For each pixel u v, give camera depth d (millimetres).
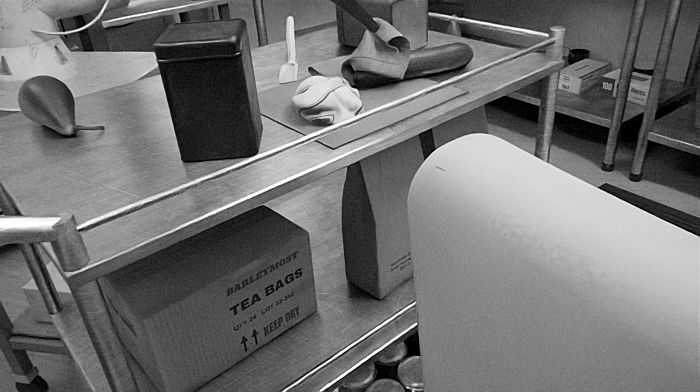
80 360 815
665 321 313
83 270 465
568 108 2219
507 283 402
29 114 705
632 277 330
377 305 873
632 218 363
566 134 2472
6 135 716
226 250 768
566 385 391
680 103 2375
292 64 865
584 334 358
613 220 362
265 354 801
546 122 877
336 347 803
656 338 316
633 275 331
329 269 957
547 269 367
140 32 2383
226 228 815
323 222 1083
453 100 724
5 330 1282
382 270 856
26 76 1021
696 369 301
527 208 386
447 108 703
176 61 562
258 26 2128
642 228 354
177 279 720
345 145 631
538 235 374
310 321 852
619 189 2053
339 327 837
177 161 623
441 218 441
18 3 982
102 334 499
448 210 431
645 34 2453
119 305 733
